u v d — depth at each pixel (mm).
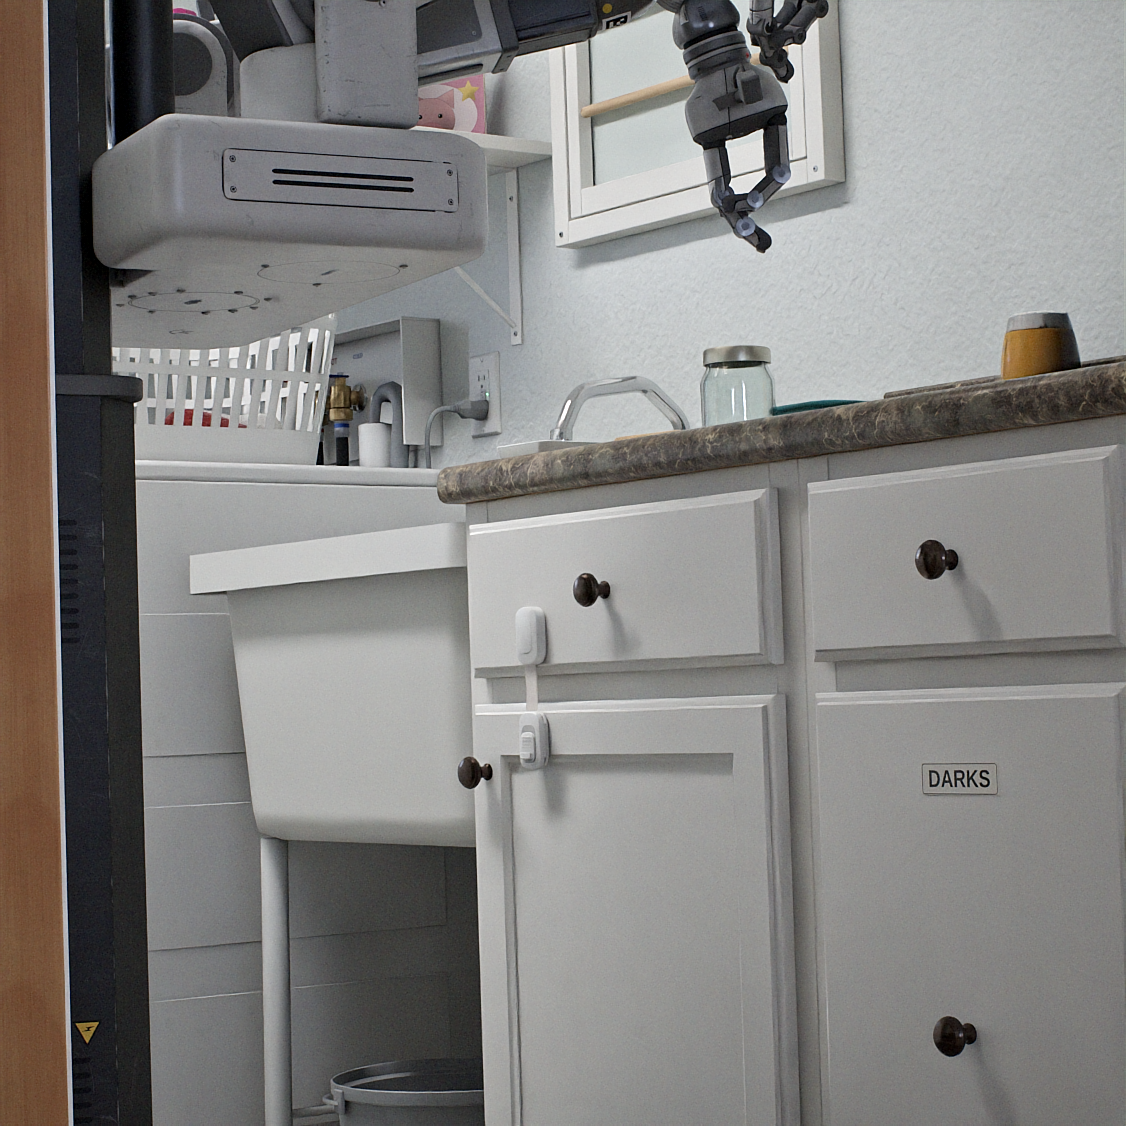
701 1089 2428
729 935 2400
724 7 2487
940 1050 2140
